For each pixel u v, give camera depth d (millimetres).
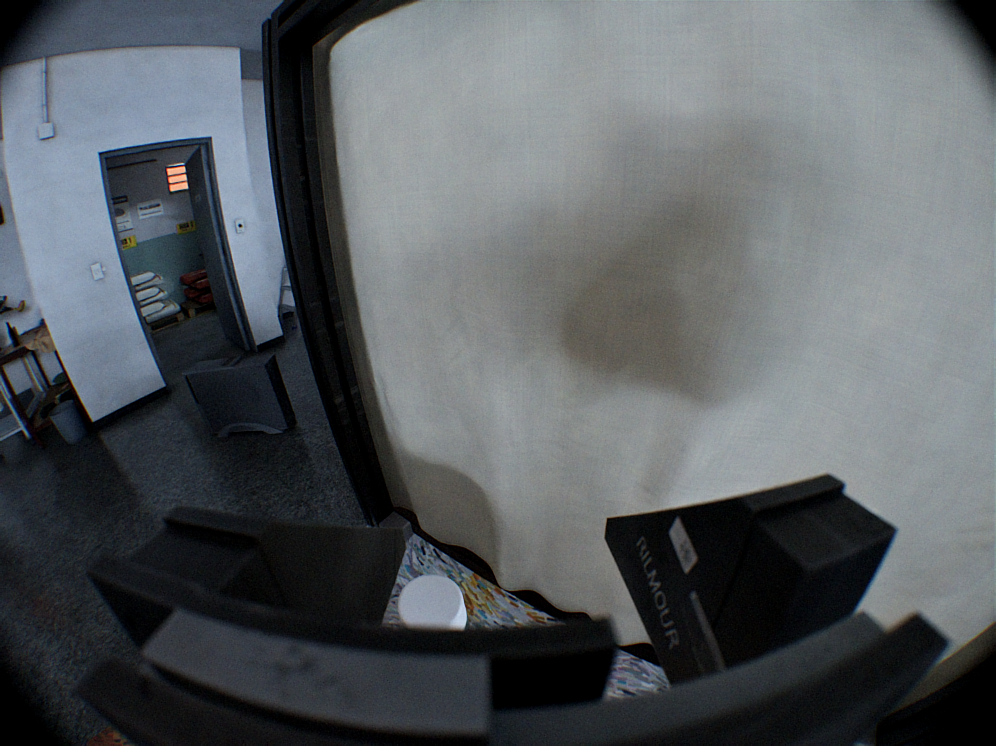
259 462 1675
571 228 215
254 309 2895
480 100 195
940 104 61
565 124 186
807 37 87
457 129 219
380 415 483
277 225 3502
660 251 187
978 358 85
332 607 66
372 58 229
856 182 109
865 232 117
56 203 1212
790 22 86
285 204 292
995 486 88
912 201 92
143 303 3734
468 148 218
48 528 951
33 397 1772
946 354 98
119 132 1428
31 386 1934
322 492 1516
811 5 77
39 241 1178
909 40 57
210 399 1744
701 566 61
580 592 376
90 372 1713
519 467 323
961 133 59
